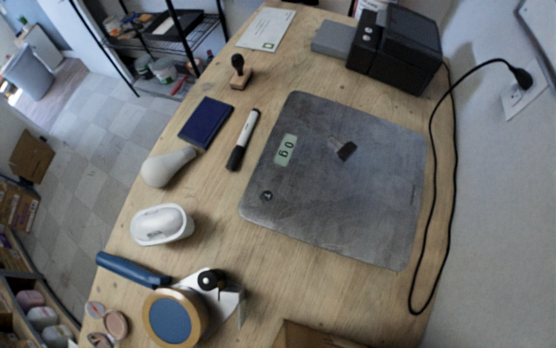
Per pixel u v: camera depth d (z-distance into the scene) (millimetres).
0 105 865
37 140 1239
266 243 360
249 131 419
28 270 970
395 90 472
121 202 1305
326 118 407
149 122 1524
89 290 1075
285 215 346
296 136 395
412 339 288
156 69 1308
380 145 387
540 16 132
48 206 1285
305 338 248
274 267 346
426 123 440
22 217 1091
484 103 335
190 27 935
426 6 600
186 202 386
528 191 185
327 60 504
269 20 565
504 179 245
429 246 347
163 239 303
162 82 1416
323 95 464
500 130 275
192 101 466
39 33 1472
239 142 407
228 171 406
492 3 282
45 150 1340
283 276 341
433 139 425
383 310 313
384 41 376
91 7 1114
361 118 407
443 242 348
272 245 359
